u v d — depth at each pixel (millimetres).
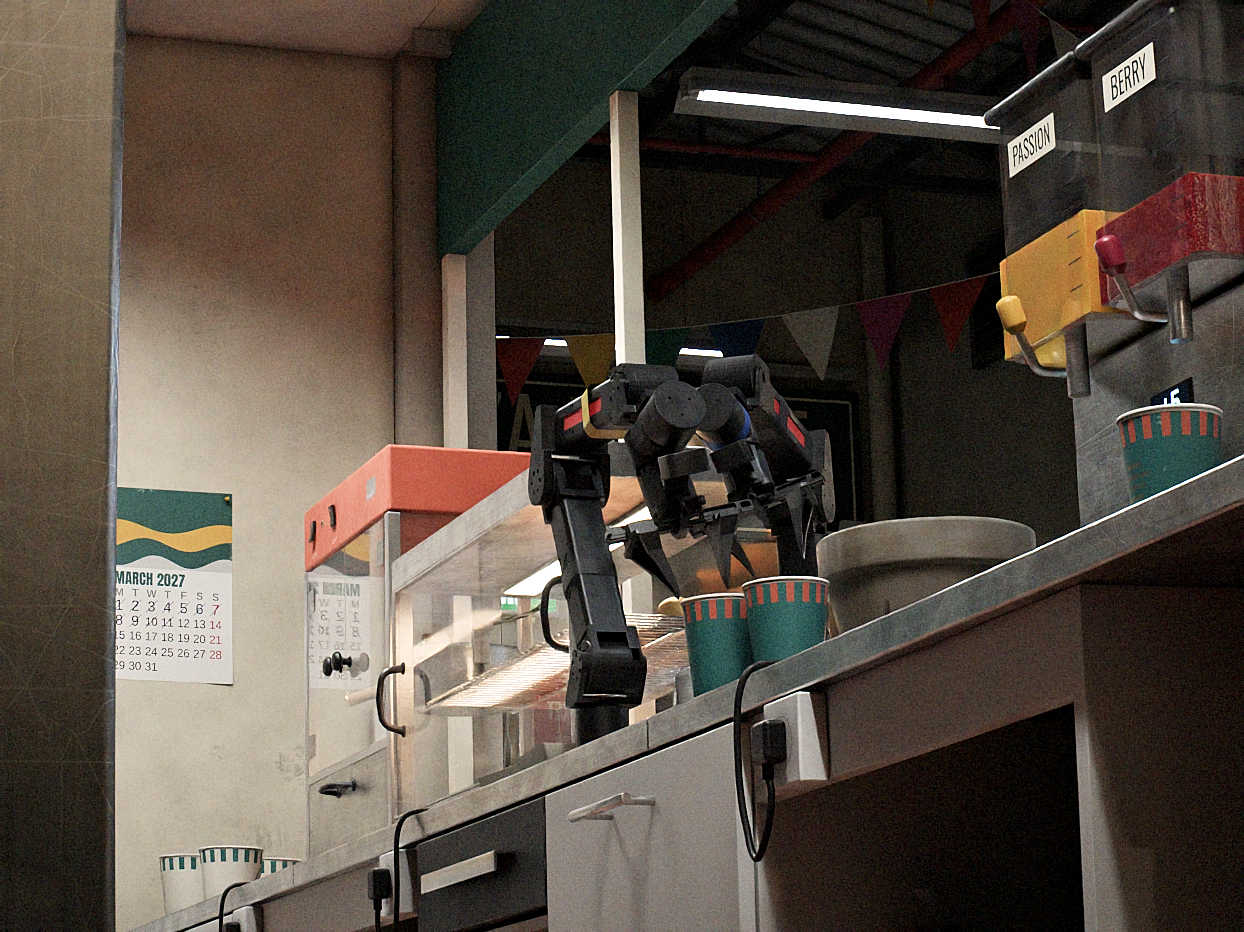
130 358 6370
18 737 697
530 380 12467
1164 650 2498
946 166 12612
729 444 3827
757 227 13054
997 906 3118
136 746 6126
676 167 11772
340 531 5580
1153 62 2945
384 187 6671
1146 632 2498
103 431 726
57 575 712
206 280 6476
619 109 5618
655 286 12707
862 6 11663
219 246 6508
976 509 12083
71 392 726
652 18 5470
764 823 3064
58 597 710
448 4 6476
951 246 12505
